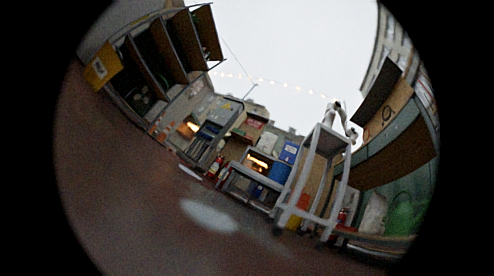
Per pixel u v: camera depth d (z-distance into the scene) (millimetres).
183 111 2819
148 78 849
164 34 588
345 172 604
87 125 84
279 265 186
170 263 70
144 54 693
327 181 1649
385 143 334
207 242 188
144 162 354
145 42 595
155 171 383
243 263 159
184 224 205
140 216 114
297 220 954
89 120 97
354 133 980
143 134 860
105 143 154
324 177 925
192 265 92
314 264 203
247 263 163
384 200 330
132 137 459
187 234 174
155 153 661
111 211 60
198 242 169
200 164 1929
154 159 520
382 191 1137
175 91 2305
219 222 352
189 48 1091
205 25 963
